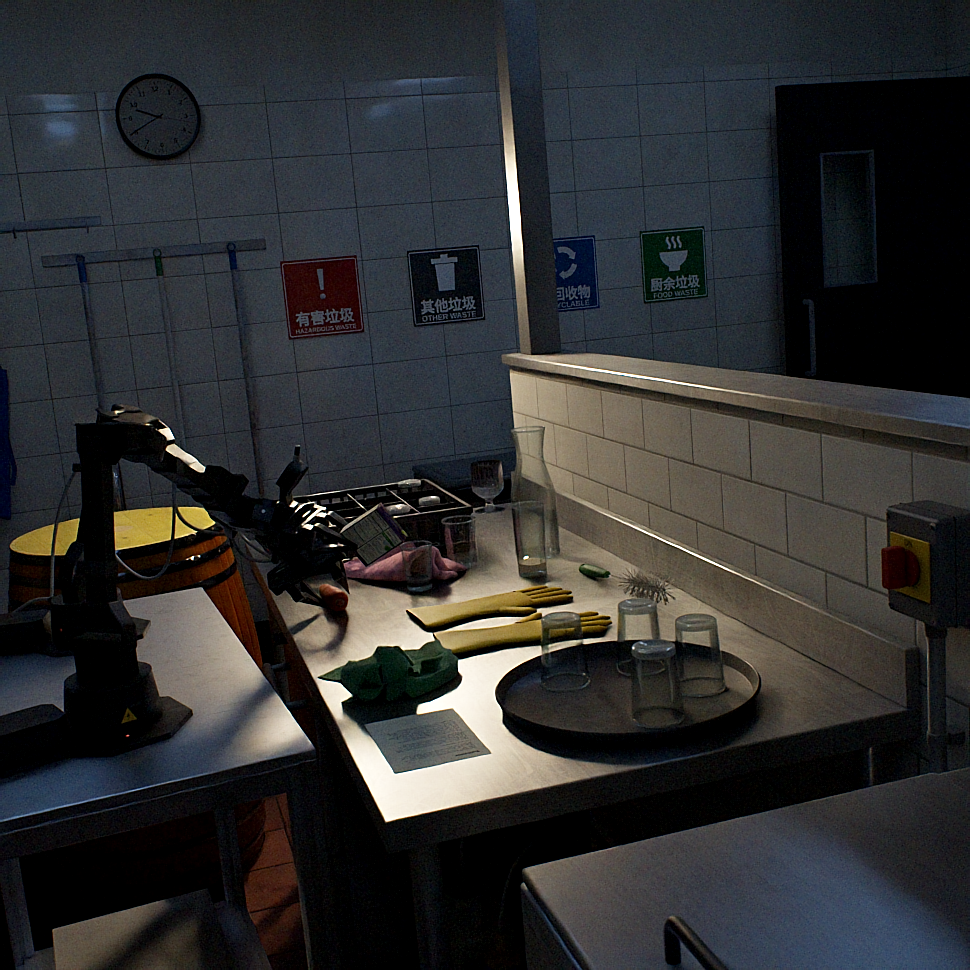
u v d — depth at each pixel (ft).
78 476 14.549
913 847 3.772
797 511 5.683
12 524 14.412
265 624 15.164
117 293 14.362
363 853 7.907
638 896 3.628
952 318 16.971
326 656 6.281
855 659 5.241
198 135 14.354
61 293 14.179
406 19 14.853
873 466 5.039
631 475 7.573
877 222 16.378
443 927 4.563
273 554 6.739
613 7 15.593
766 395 5.730
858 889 3.559
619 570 7.467
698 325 16.631
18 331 14.105
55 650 6.919
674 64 15.952
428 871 4.498
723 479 6.369
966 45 16.684
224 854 8.408
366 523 6.314
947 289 16.874
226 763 5.131
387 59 14.860
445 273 15.466
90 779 5.089
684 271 16.429
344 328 15.196
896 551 4.479
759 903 3.531
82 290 14.039
